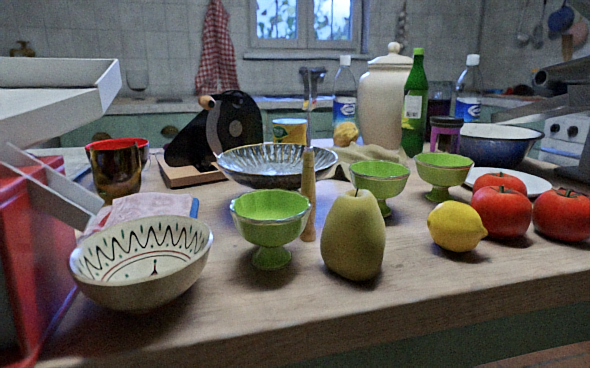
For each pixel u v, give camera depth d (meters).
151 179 0.725
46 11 2.150
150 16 2.294
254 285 0.370
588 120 1.569
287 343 0.318
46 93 0.422
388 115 0.939
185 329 0.307
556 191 0.470
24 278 0.259
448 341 0.478
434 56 2.877
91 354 0.280
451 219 0.413
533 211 0.478
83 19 2.205
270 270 0.397
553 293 0.394
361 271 0.360
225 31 2.340
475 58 0.959
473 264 0.406
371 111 0.963
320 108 2.178
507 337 0.506
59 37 2.195
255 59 2.523
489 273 0.388
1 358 0.261
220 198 0.618
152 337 0.298
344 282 0.374
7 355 0.264
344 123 0.977
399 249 0.441
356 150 0.824
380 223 0.369
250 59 2.515
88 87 0.450
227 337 0.301
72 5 2.175
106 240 0.364
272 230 0.364
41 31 2.166
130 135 1.917
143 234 0.392
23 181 0.265
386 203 0.592
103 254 0.357
